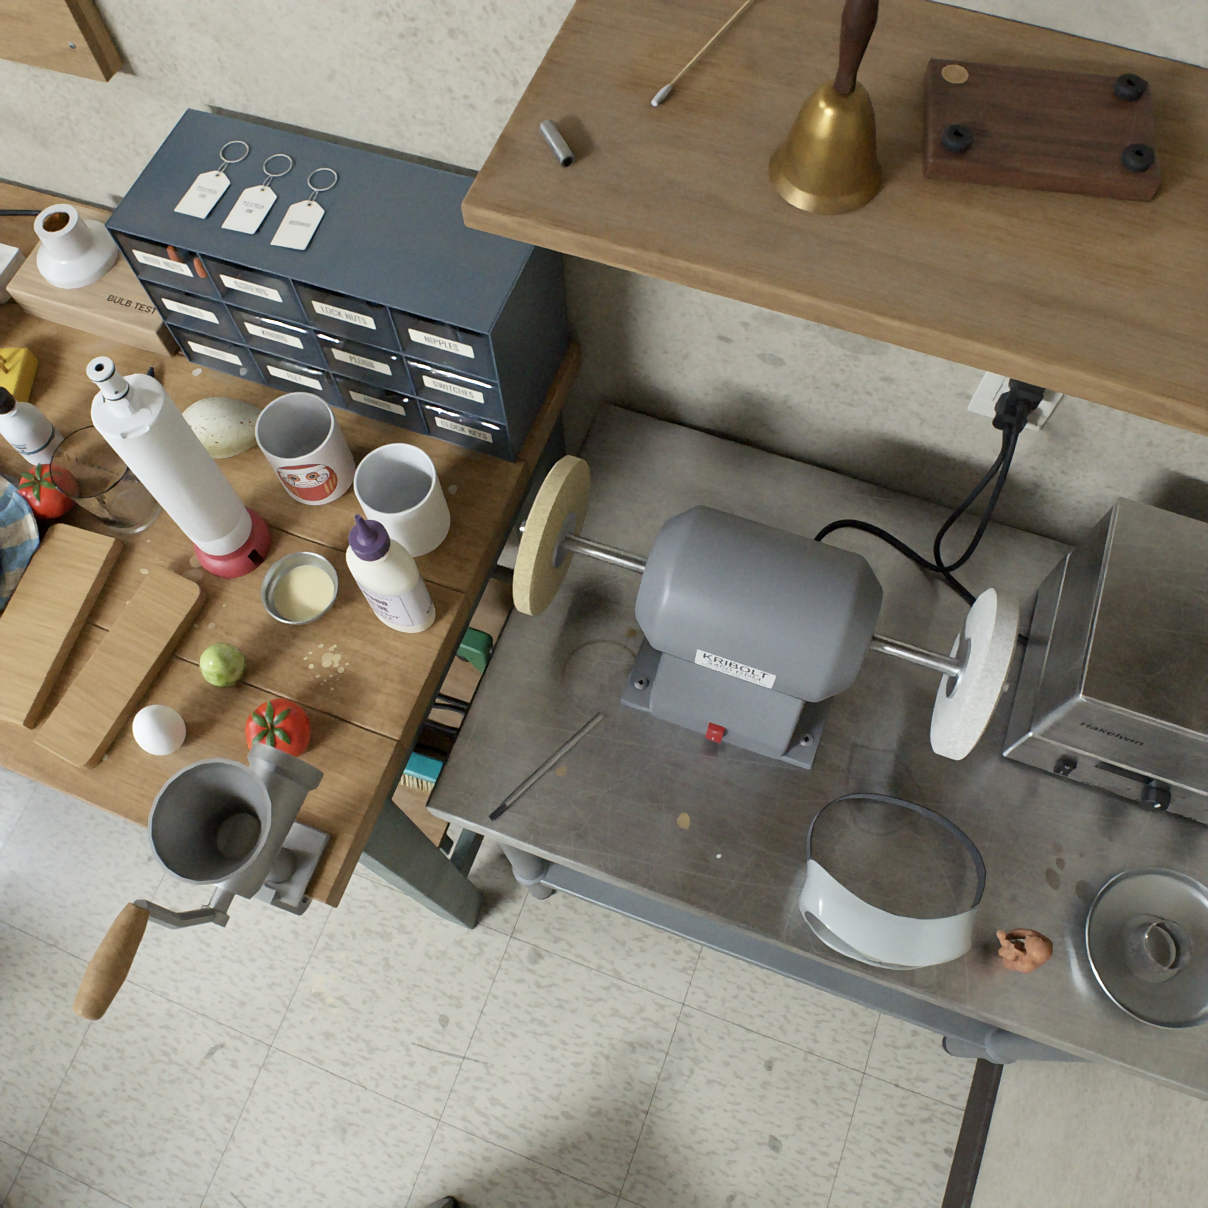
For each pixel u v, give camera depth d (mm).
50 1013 1710
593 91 621
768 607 856
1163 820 988
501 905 1757
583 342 1125
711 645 883
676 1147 1603
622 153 600
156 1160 1617
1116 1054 909
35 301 1114
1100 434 951
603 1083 1643
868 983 1454
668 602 874
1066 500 1059
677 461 1161
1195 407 521
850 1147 1593
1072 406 933
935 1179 1570
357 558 879
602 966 1713
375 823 1024
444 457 1058
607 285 1024
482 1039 1675
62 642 974
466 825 1025
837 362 1001
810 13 642
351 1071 1662
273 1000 1709
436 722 1660
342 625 990
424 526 958
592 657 1075
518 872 1480
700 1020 1675
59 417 1096
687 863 990
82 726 941
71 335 1138
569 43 638
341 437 989
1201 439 907
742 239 572
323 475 986
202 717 959
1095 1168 1144
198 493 889
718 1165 1590
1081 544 969
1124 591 869
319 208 918
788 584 857
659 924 1497
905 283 557
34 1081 1668
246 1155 1617
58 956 1747
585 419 1267
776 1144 1599
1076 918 957
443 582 1004
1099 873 972
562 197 588
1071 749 935
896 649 896
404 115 912
